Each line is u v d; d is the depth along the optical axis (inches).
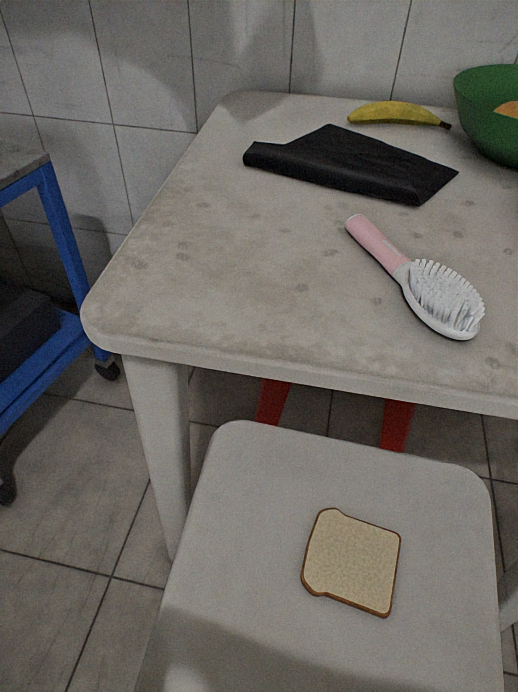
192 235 22.60
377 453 26.59
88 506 42.03
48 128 43.79
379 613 20.62
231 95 35.51
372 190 24.85
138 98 40.03
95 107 41.39
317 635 20.37
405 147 29.72
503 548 40.05
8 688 32.88
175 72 37.90
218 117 32.57
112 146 43.73
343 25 33.27
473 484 25.37
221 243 22.17
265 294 19.68
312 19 33.41
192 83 38.23
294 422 48.55
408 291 18.93
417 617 20.91
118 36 36.88
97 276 56.30
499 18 31.18
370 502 24.58
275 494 24.80
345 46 34.16
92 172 46.18
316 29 33.79
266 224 23.36
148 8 35.07
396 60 34.11
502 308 19.30
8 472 44.19
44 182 34.67
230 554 22.66
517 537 40.72
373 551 22.43
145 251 21.64
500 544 40.28
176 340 17.76
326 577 21.59
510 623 33.13
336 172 25.72
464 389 16.37
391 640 20.29
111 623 35.73
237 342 17.74
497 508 42.50
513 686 33.41
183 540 23.10
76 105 41.63
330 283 20.25
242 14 34.08
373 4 32.06
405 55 33.77
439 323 17.67
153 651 19.87
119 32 36.66
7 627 35.44
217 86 37.99
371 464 26.10
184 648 19.97
